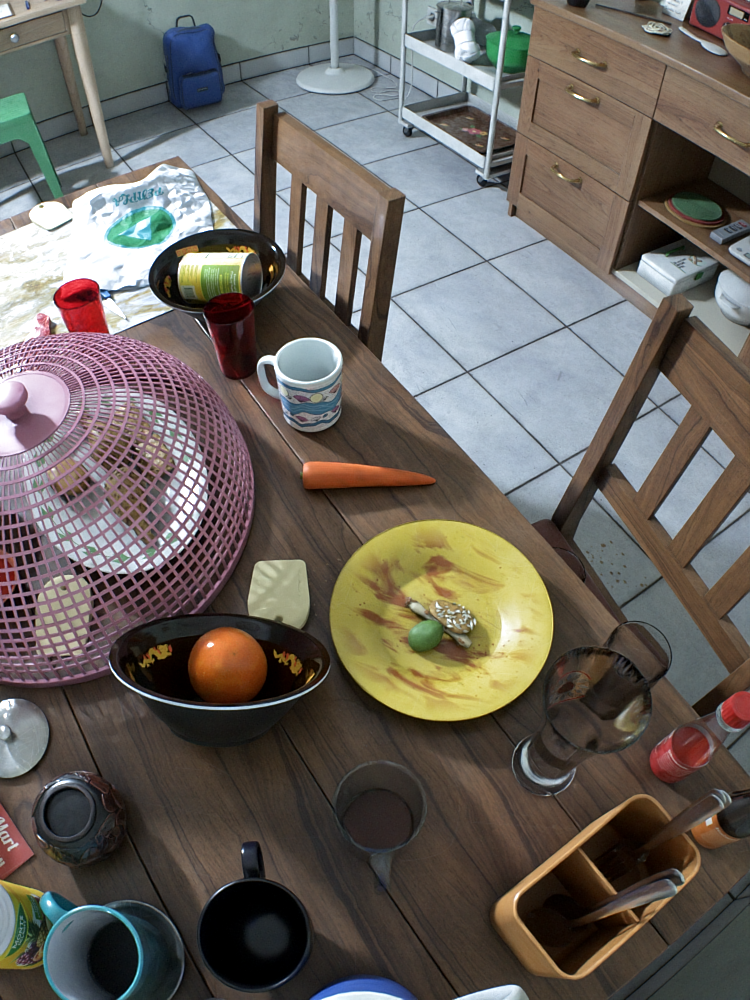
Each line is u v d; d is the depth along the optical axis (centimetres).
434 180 264.2
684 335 83.5
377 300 107.1
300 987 53.4
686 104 161.5
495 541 76.6
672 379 87.5
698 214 189.6
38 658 70.6
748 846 59.6
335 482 81.7
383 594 75.0
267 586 75.3
